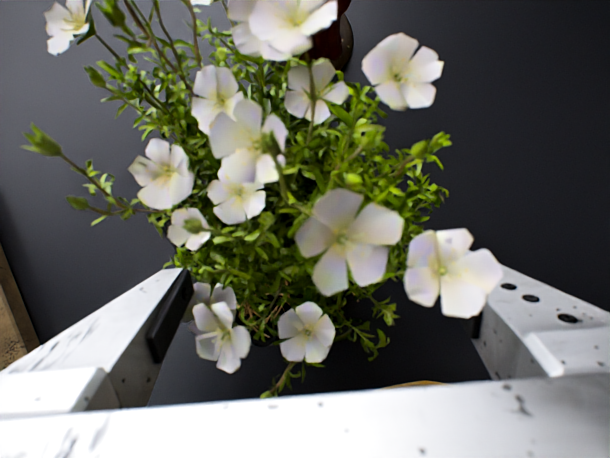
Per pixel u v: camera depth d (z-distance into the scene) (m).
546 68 0.294
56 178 0.272
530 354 0.068
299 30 0.066
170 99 0.123
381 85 0.077
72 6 0.093
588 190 0.285
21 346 0.243
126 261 0.268
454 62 0.292
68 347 0.081
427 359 0.268
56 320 0.262
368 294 0.124
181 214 0.099
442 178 0.282
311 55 0.265
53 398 0.064
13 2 0.285
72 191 0.271
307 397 0.051
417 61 0.079
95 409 0.066
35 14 0.285
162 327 0.094
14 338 0.243
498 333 0.082
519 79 0.293
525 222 0.281
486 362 0.089
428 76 0.078
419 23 0.295
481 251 0.068
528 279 0.094
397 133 0.285
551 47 0.296
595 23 0.300
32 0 0.286
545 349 0.066
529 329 0.075
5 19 0.283
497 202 0.282
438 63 0.078
